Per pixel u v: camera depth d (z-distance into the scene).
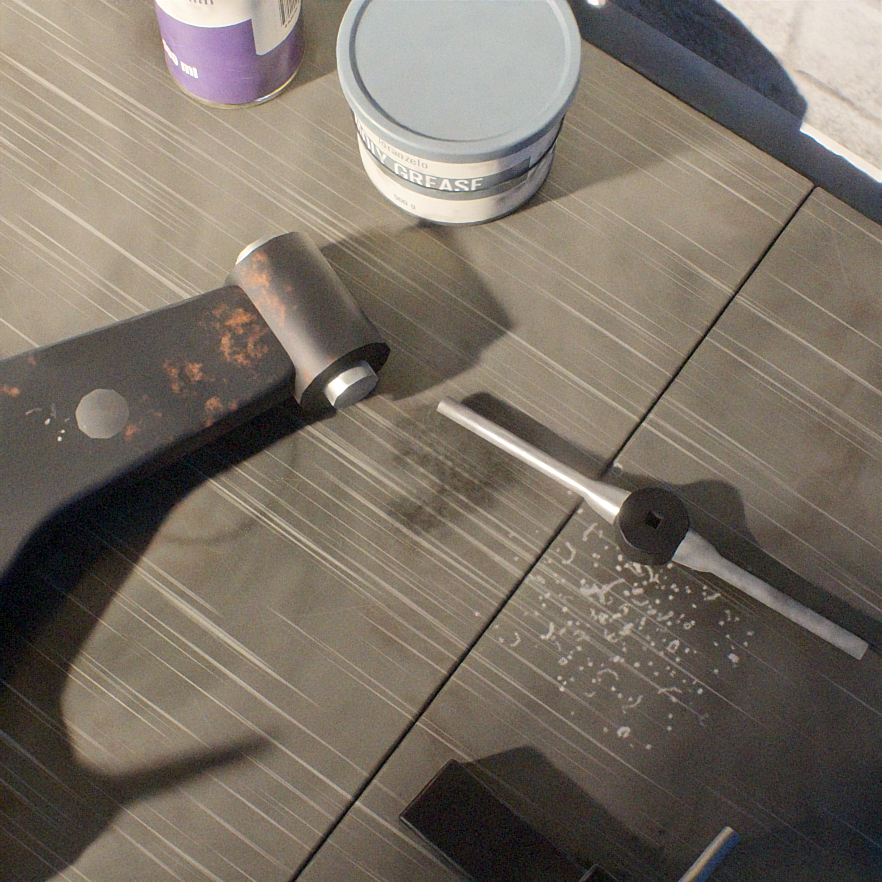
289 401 0.805
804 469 0.794
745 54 0.854
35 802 0.742
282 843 0.737
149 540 0.782
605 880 0.661
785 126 0.881
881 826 0.739
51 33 0.871
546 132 0.770
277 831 0.739
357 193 0.840
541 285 0.824
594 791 0.745
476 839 0.718
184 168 0.845
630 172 0.845
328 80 0.862
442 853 0.717
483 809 0.723
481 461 0.795
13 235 0.833
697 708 0.757
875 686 0.760
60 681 0.760
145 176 0.844
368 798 0.744
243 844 0.737
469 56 0.777
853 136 0.851
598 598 0.774
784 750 0.751
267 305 0.777
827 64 0.819
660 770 0.748
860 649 0.754
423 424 0.801
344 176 0.843
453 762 0.729
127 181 0.843
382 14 0.785
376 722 0.755
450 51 0.778
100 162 0.846
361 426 0.801
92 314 0.819
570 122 0.854
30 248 0.831
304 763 0.749
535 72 0.775
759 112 0.886
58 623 0.769
